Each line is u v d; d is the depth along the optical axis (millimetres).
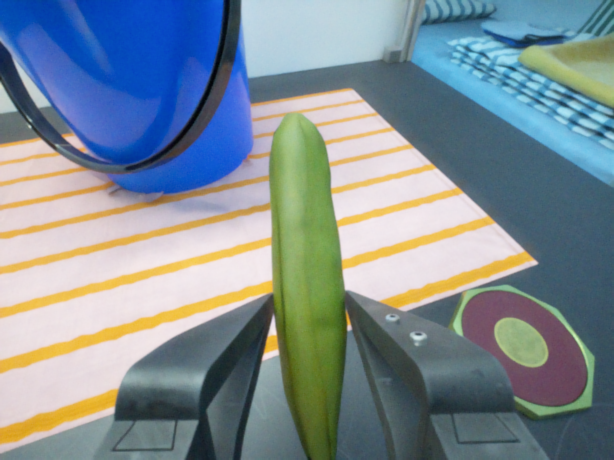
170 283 270
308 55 594
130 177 332
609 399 206
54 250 297
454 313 247
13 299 260
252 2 499
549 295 260
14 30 217
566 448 188
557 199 344
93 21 210
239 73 321
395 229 313
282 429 195
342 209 334
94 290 266
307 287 122
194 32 248
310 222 129
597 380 214
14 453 188
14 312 252
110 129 279
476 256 288
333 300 123
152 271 279
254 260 287
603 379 214
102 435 194
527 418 199
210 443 69
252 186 362
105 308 254
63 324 244
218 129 325
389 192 353
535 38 1265
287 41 562
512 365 214
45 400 207
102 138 290
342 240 303
